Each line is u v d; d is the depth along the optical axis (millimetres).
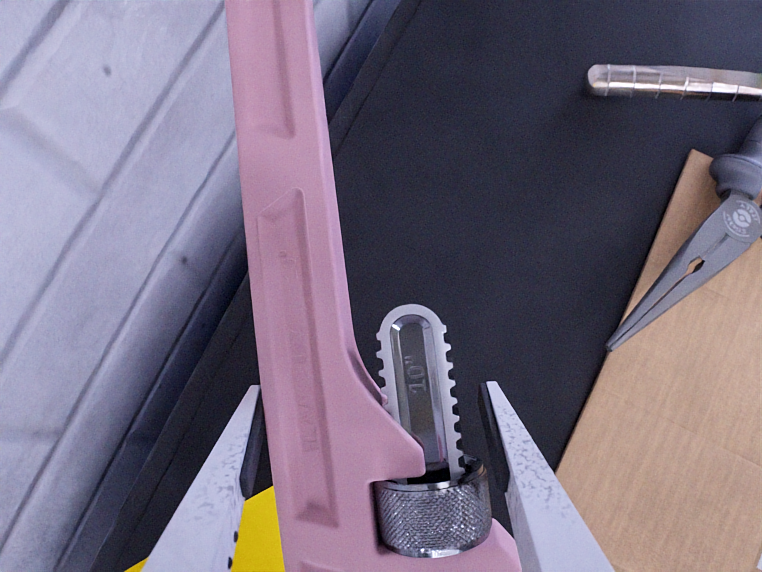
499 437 139
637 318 278
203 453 295
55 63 201
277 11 152
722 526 271
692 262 307
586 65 346
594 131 334
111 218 270
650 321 278
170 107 276
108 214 267
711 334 296
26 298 237
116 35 223
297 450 147
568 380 297
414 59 351
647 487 278
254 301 147
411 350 147
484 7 360
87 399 314
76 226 249
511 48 351
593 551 107
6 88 186
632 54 347
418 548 136
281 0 151
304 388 148
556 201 323
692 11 354
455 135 337
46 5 186
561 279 312
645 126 334
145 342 350
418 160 333
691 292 283
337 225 156
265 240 148
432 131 338
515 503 124
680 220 313
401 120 341
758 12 353
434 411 146
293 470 146
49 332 261
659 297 280
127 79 240
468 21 357
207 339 439
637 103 338
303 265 148
